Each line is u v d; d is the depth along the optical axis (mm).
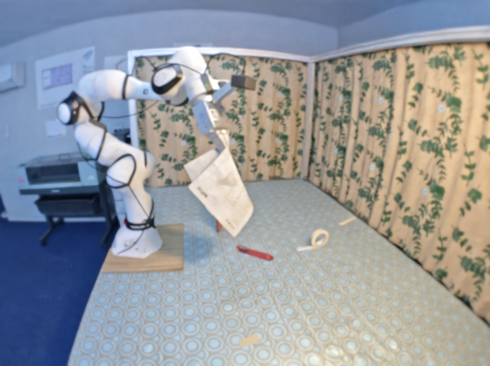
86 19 1657
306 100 1562
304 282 723
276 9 1892
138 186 730
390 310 551
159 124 1429
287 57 1389
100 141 708
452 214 592
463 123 528
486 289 401
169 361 437
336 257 844
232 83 538
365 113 1057
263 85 1491
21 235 1952
